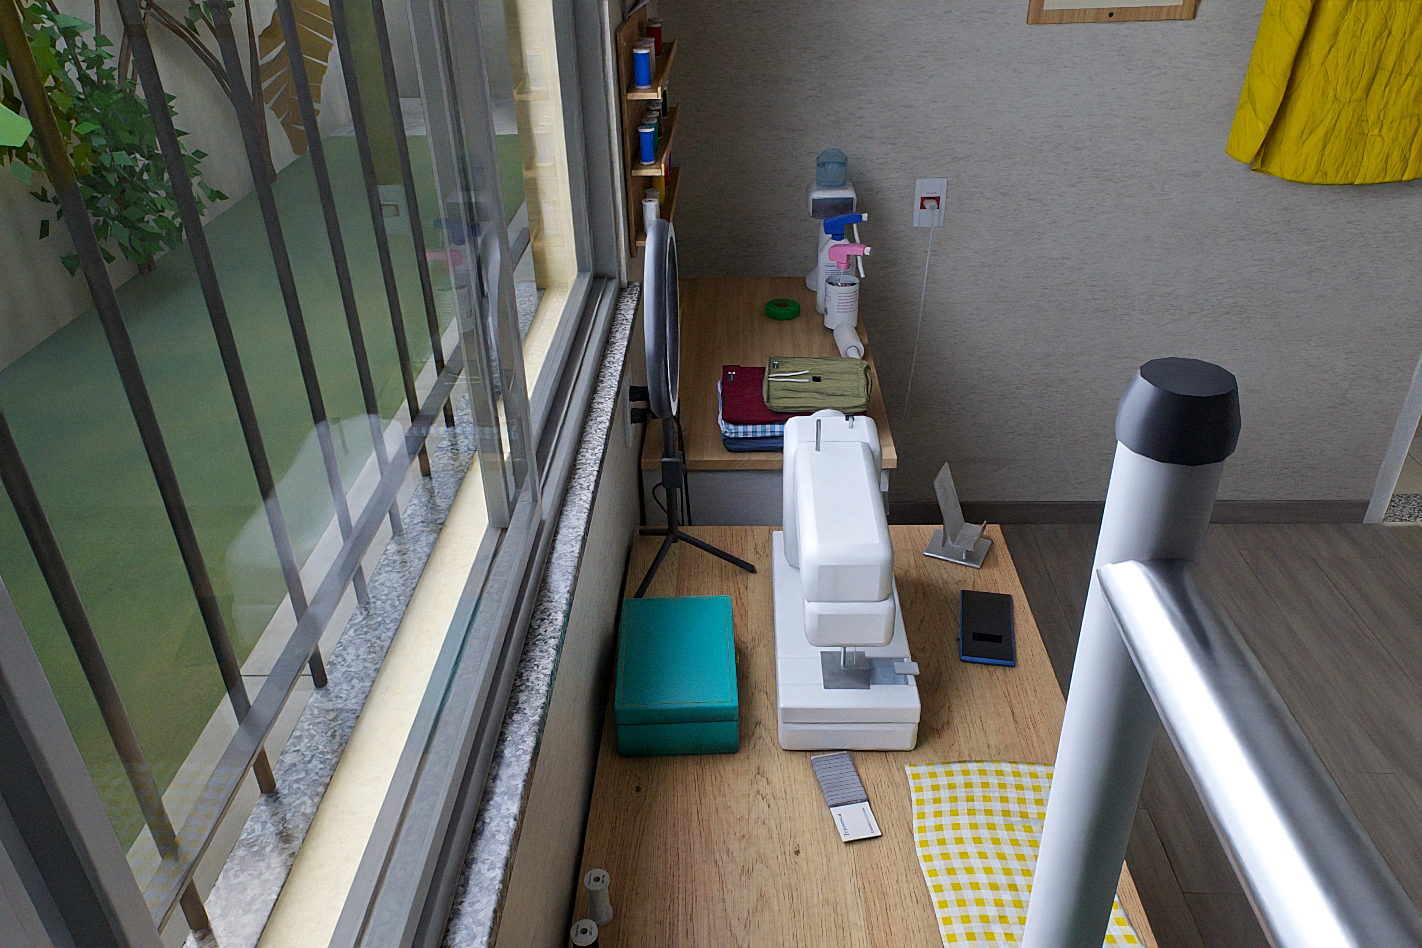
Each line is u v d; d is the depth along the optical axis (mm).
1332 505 3051
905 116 2538
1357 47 2319
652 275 1315
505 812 820
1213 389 252
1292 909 192
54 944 367
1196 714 232
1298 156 2450
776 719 1378
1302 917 190
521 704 921
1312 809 203
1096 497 3066
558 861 1108
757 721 1376
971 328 2809
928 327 2811
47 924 363
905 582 1623
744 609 1574
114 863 368
